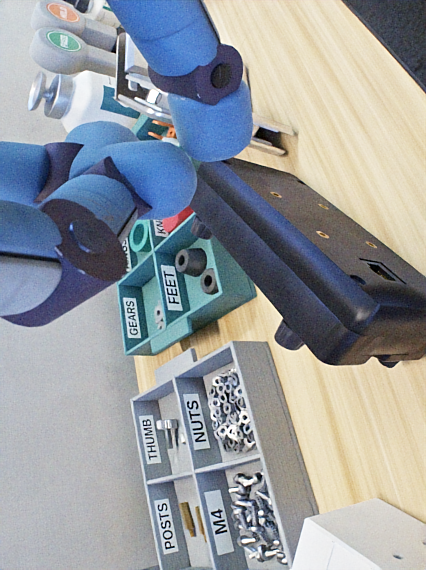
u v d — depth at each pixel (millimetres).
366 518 178
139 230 412
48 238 64
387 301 150
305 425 241
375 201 222
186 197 105
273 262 186
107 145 105
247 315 292
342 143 243
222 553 251
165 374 315
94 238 73
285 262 181
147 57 99
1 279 57
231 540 258
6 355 384
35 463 351
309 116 266
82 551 333
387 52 223
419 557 153
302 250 174
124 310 385
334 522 172
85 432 385
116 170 99
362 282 159
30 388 380
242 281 285
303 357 249
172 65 99
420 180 203
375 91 228
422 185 202
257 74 312
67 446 371
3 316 72
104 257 73
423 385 190
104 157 100
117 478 377
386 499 196
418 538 166
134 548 353
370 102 230
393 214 213
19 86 557
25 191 103
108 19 551
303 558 171
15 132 515
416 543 162
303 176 265
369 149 228
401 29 210
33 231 62
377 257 190
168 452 340
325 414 231
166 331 320
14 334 397
